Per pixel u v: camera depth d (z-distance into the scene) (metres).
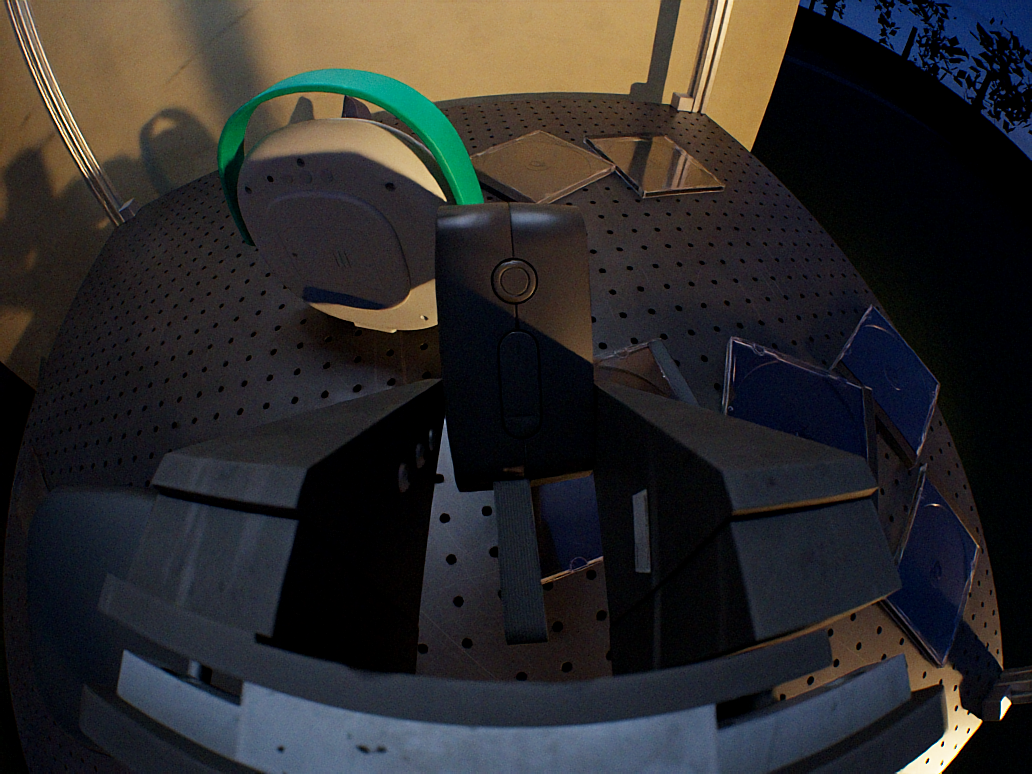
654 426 0.065
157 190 0.515
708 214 0.381
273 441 0.050
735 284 0.326
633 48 0.519
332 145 0.156
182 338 0.297
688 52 0.522
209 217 0.398
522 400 0.108
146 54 0.285
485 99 0.587
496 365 0.106
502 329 0.105
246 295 0.320
